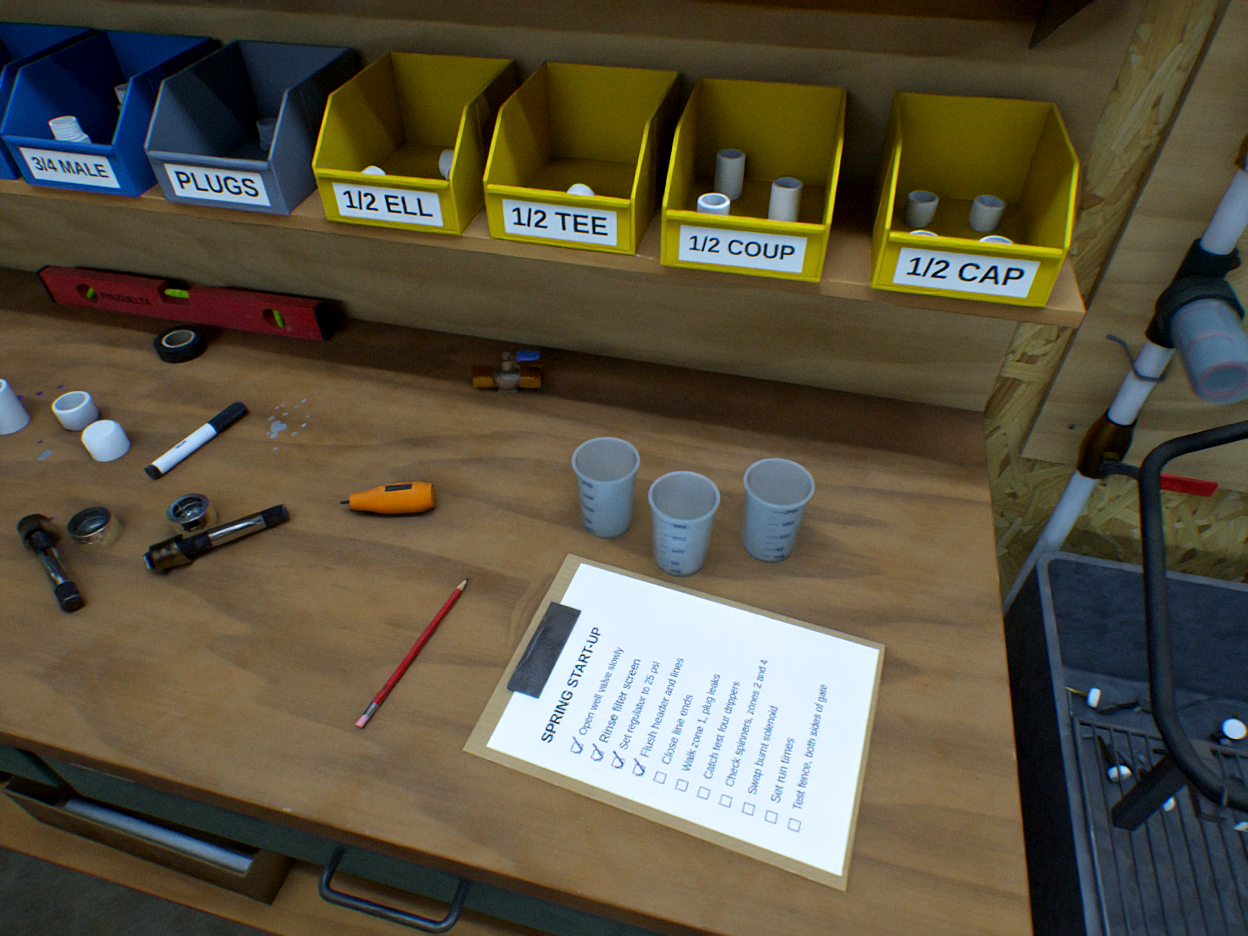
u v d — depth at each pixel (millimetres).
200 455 942
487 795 650
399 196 746
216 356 1082
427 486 858
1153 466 737
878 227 700
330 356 1079
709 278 727
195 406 1007
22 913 1415
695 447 943
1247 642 961
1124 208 798
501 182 750
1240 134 712
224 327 1131
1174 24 687
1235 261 786
